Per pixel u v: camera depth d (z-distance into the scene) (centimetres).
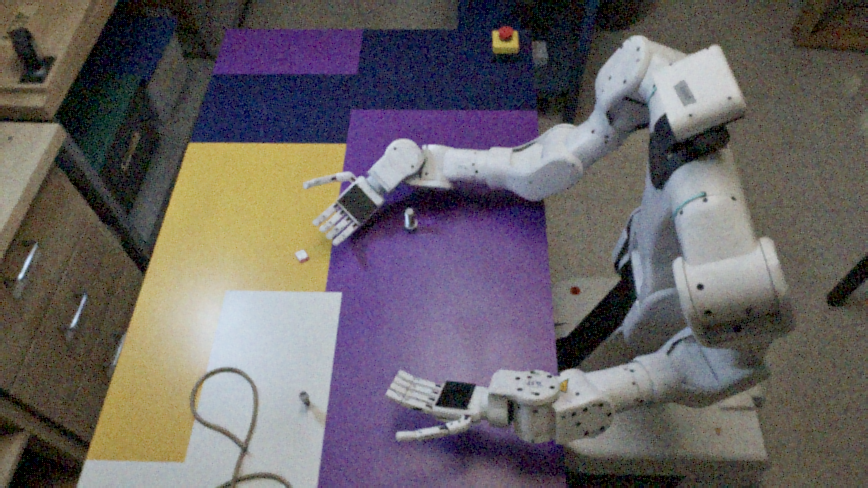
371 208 142.8
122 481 117.8
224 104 171.6
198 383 127.2
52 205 151.1
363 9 312.0
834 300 213.9
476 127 165.0
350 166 158.6
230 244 146.5
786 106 269.9
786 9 305.2
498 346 131.1
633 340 133.9
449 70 177.1
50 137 145.3
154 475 118.2
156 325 135.4
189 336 133.8
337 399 125.6
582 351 157.8
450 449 119.7
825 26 290.1
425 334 132.9
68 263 158.5
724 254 89.3
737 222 89.1
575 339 162.8
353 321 134.9
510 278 139.9
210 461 119.4
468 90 172.5
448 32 186.0
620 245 138.6
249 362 130.3
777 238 233.3
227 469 118.6
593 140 127.5
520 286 138.7
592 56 289.7
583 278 182.1
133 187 221.7
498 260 142.5
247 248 145.7
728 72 87.2
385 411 124.0
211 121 168.2
